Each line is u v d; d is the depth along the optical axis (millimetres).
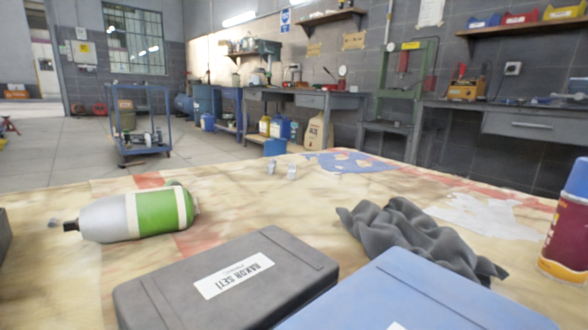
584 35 1658
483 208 588
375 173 808
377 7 2720
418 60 2472
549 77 1806
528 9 1841
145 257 369
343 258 390
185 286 258
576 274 348
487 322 201
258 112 4822
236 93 4097
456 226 504
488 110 1590
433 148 2476
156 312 227
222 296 248
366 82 2947
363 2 2839
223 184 650
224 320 223
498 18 1932
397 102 2692
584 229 333
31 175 2465
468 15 2119
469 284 244
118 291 248
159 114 7417
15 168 2627
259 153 3708
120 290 249
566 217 346
